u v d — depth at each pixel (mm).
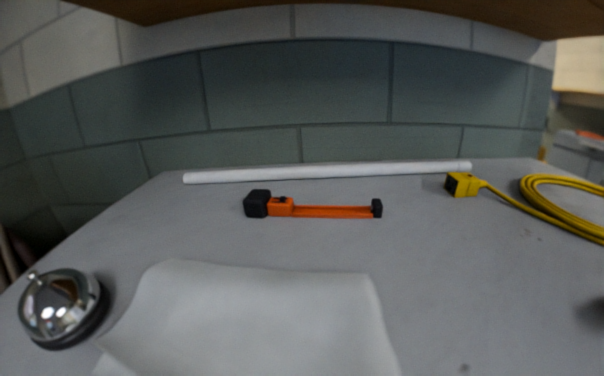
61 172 473
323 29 376
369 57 406
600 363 60
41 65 325
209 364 96
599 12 155
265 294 142
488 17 325
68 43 318
